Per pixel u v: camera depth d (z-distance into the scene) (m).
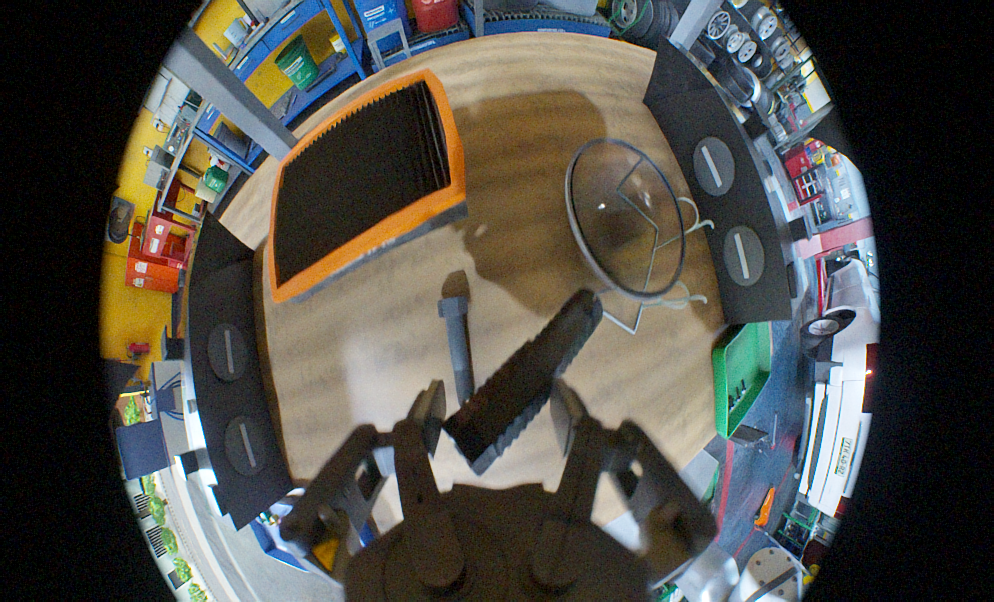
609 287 0.178
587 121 0.259
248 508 0.128
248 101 0.117
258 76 0.650
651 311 0.245
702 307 0.244
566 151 0.256
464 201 0.176
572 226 0.173
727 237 0.200
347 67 0.969
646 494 0.053
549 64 0.267
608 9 1.023
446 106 0.164
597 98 0.262
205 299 0.141
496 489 0.061
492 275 0.248
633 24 0.863
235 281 0.208
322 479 0.052
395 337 0.245
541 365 0.127
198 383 0.111
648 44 1.142
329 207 0.166
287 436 0.239
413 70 0.268
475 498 0.056
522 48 0.269
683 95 0.177
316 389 0.243
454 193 0.159
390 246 0.195
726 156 0.152
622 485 0.070
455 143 0.162
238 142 0.874
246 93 0.108
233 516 0.098
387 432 0.087
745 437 0.646
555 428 0.113
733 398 0.231
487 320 0.246
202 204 0.924
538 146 0.256
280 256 0.164
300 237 0.165
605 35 1.001
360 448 0.069
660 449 0.060
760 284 0.154
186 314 0.107
